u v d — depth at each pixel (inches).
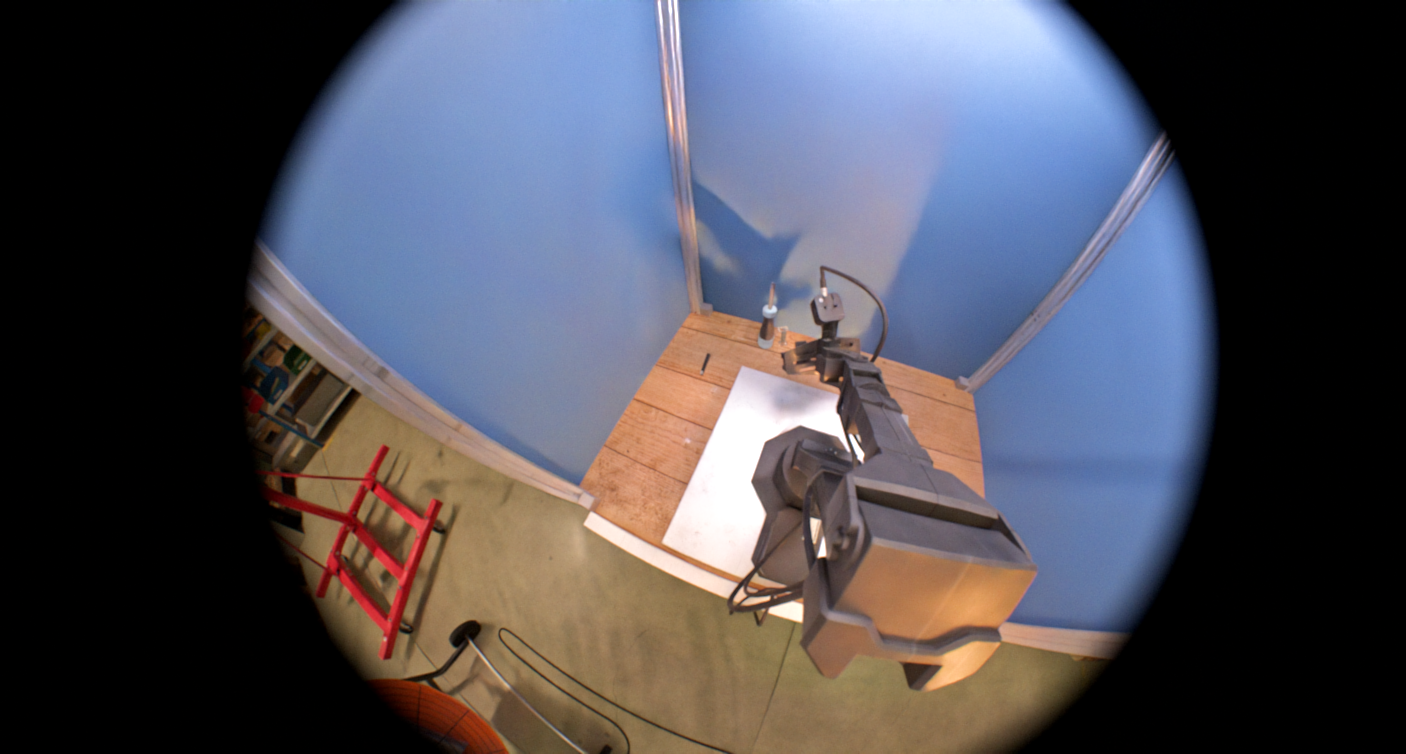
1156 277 5.57
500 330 10.30
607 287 16.77
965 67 7.79
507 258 9.61
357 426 45.79
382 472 39.23
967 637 2.50
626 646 27.91
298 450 35.54
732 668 26.51
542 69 6.98
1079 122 6.19
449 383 8.32
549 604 30.50
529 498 41.57
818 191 17.23
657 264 21.55
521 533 37.32
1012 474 14.71
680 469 20.01
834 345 16.66
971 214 13.56
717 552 15.81
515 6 4.45
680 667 26.44
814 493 11.50
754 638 29.39
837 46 9.75
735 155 17.23
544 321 12.71
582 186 12.00
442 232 6.59
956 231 14.89
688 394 24.26
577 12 6.50
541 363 13.21
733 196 19.89
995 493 15.76
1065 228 10.44
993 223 13.15
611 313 17.97
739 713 21.99
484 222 8.03
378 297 5.08
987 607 2.55
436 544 32.68
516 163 8.23
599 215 13.94
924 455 6.18
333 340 3.55
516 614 28.39
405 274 5.78
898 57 9.00
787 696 23.41
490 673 20.96
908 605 2.93
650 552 16.17
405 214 5.15
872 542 3.16
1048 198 10.03
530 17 5.17
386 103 3.11
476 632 24.18
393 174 4.30
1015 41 5.46
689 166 18.78
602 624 29.70
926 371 25.37
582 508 41.45
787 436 20.74
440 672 16.17
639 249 18.66
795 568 13.45
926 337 22.46
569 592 32.25
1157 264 5.44
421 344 6.91
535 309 11.94
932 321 20.99
